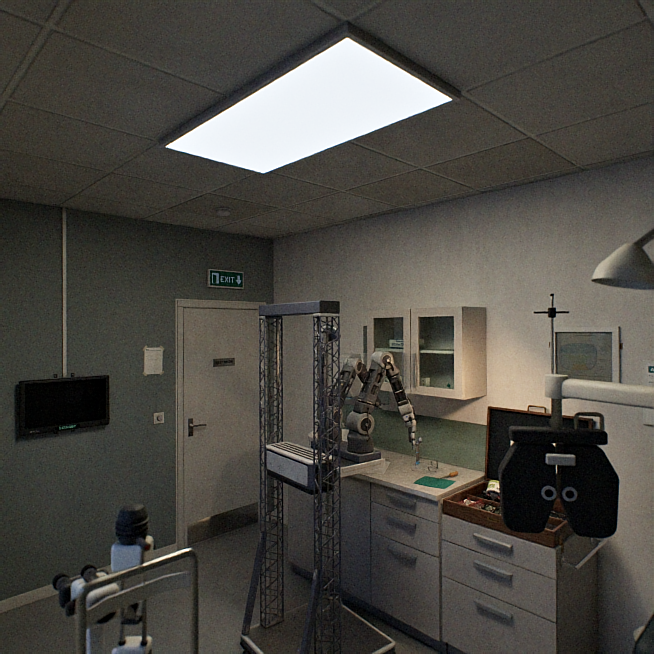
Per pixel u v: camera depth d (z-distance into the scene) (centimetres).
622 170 256.3
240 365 445.6
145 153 239.7
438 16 135.3
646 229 248.5
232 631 295.6
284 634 263.2
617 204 258.0
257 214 368.9
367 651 249.1
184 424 407.0
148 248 386.3
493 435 303.1
